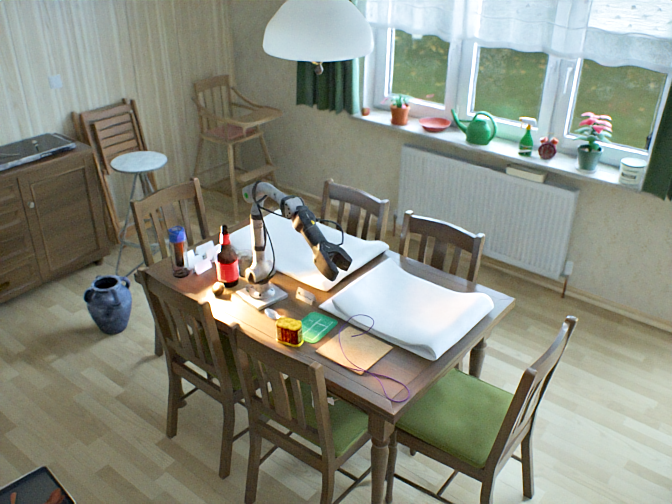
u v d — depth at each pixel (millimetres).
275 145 5411
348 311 2637
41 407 3293
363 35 2250
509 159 3971
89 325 3894
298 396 2293
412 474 2937
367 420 2567
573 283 4160
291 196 2409
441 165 4335
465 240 2965
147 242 3290
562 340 2273
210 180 5553
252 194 2509
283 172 5473
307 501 2807
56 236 4107
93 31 4316
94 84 4442
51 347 3711
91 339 3777
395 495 2837
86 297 3665
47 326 3883
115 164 4045
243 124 4664
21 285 4022
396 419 2206
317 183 5269
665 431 3173
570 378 3505
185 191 3428
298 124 5156
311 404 2629
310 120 5059
